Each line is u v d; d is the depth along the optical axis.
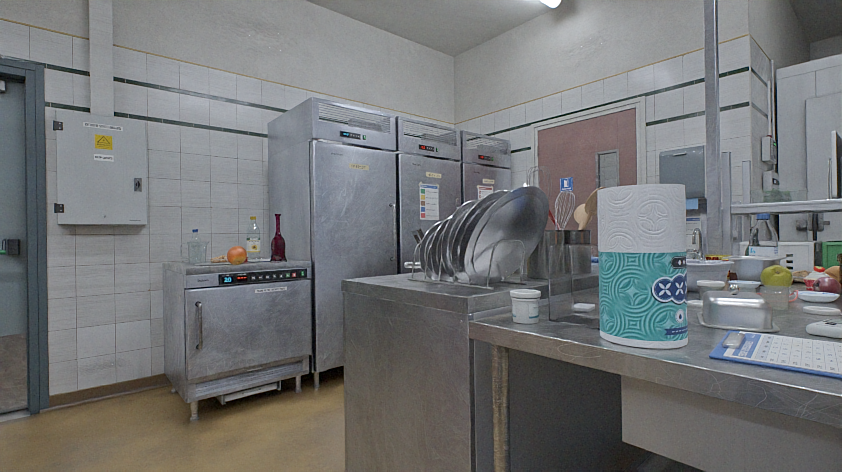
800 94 3.095
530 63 4.093
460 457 0.999
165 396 2.747
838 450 0.561
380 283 1.291
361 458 1.344
